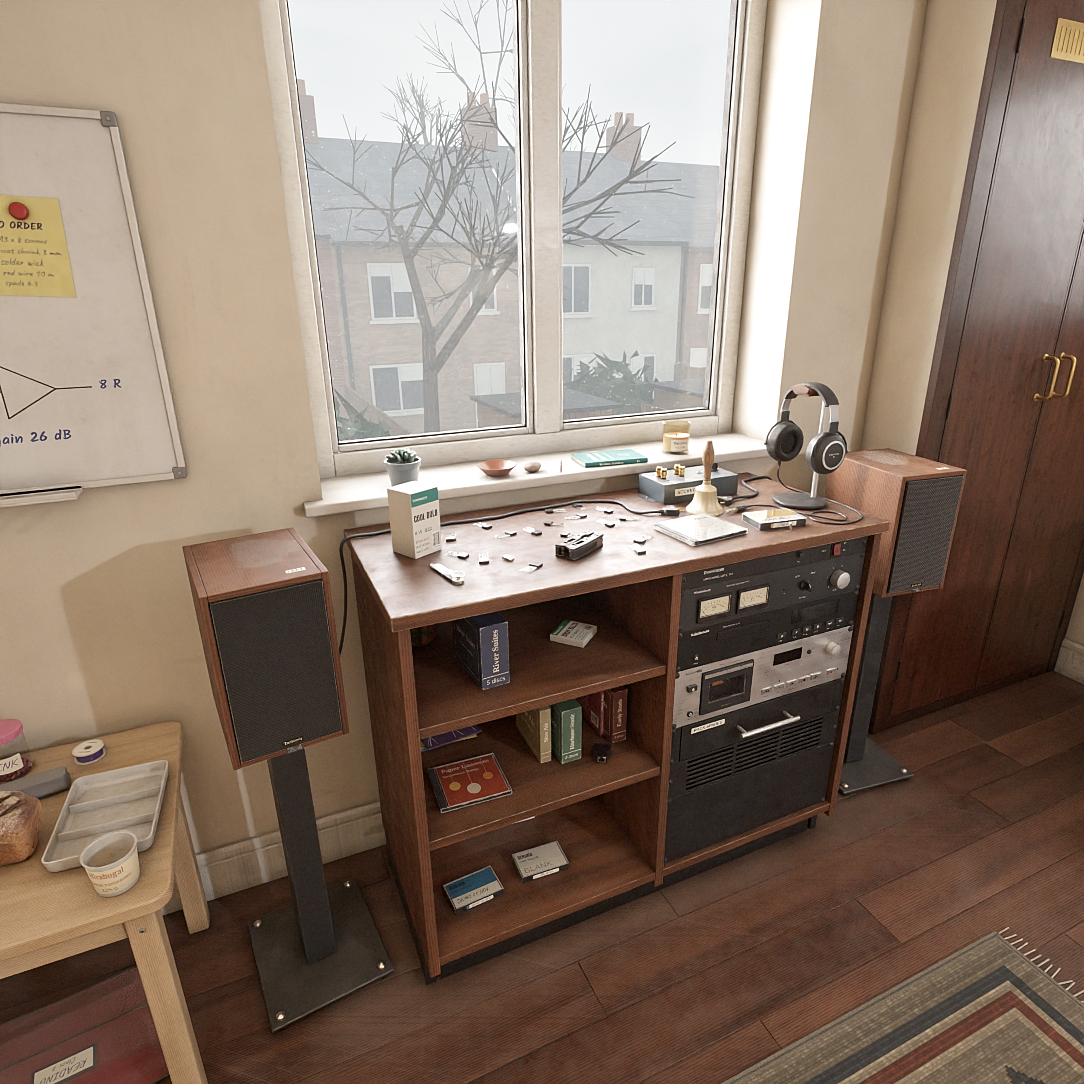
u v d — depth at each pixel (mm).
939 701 2262
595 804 1715
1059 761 2033
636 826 1565
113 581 1319
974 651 2251
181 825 1427
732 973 1419
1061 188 1748
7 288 1109
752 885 1626
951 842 1744
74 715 1366
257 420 1335
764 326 1860
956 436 1880
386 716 1339
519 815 1302
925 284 1771
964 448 1910
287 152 1370
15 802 1062
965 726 2198
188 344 1248
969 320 1760
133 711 1411
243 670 1071
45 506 1235
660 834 1478
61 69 1063
